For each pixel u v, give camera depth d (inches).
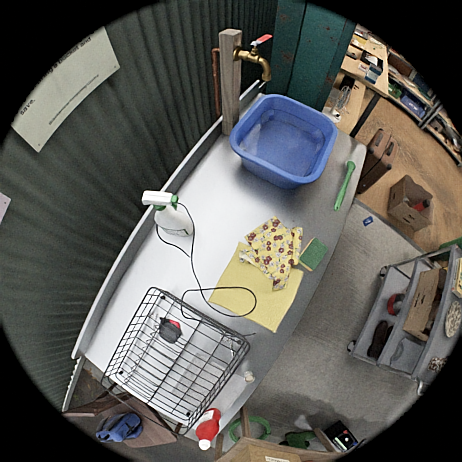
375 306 52.63
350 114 67.59
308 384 53.34
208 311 27.26
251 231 29.70
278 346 26.07
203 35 31.52
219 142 33.37
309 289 27.90
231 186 31.41
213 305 27.45
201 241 29.47
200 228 29.90
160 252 29.09
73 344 45.84
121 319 26.72
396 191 64.00
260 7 35.38
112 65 20.41
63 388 43.59
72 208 31.09
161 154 48.96
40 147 18.25
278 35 29.35
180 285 28.04
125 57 21.69
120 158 36.71
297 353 56.13
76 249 36.11
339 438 40.73
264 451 29.48
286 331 26.57
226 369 24.45
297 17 22.98
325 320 58.42
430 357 24.09
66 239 32.63
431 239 64.39
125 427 28.14
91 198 34.81
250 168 30.24
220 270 28.55
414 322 35.33
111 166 35.15
